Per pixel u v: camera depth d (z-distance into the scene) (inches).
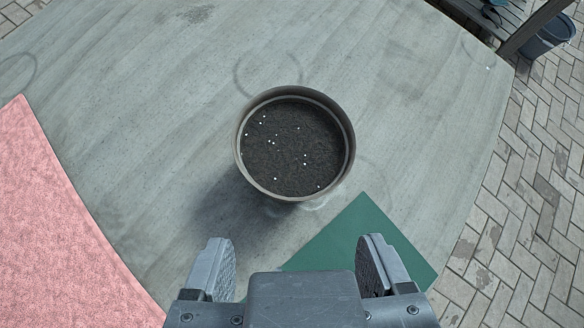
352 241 13.60
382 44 17.39
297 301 2.96
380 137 15.38
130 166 13.97
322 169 11.27
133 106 14.96
